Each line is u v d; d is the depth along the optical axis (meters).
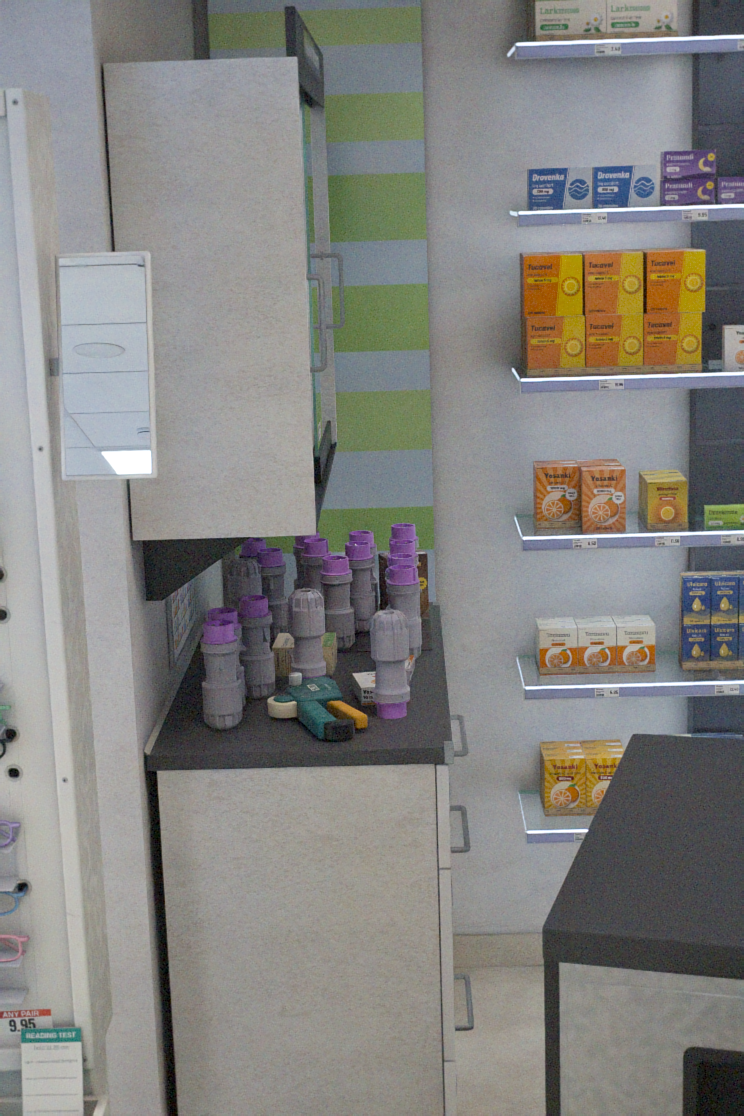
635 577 3.669
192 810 2.558
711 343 3.481
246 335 2.408
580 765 3.581
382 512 3.625
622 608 3.684
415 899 2.583
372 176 3.479
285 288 2.393
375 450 3.598
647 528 3.416
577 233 3.518
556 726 3.742
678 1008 1.794
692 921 1.811
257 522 2.464
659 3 3.216
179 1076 2.651
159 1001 2.628
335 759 2.535
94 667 2.462
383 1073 2.644
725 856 1.981
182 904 2.590
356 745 2.551
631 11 3.219
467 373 3.582
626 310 3.326
